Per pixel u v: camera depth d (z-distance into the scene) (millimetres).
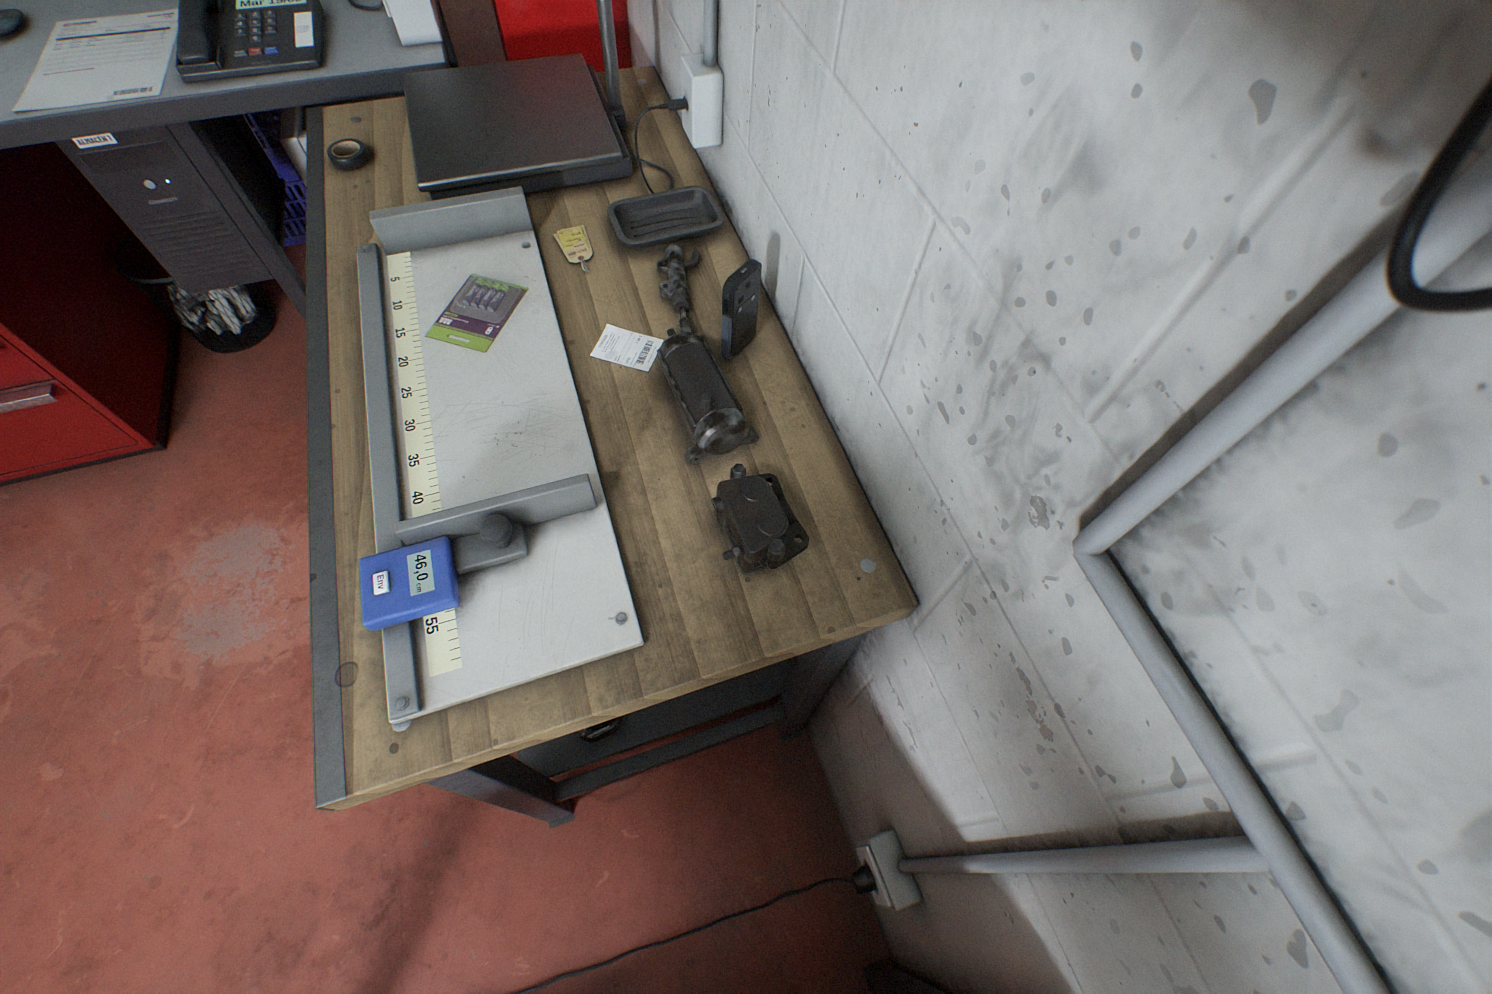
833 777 1312
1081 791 501
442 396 777
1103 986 540
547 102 1025
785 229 791
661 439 780
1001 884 682
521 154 953
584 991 1183
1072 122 349
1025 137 384
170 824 1269
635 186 1019
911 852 949
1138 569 387
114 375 1553
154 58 1088
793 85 665
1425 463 236
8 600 1468
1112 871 458
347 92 1115
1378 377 244
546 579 669
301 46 1095
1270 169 261
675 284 883
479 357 810
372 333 806
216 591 1513
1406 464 242
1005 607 539
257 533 1594
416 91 1019
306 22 1117
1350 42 225
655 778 1374
